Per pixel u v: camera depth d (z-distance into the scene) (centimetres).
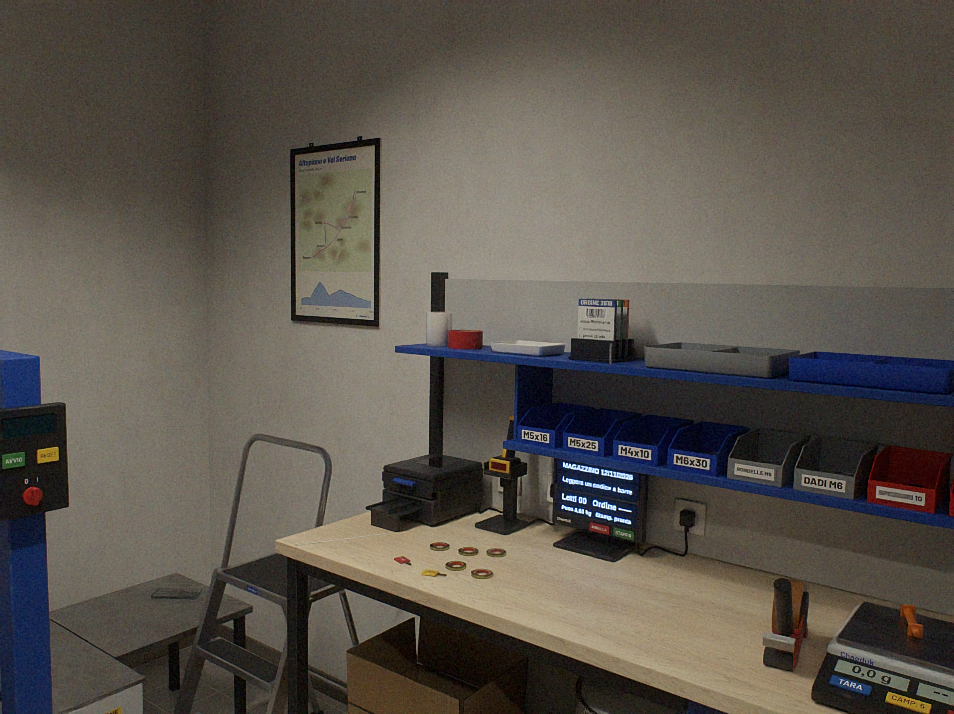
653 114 206.0
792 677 141.1
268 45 298.8
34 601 198.8
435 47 249.2
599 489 205.3
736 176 193.9
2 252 270.4
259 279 311.7
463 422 248.0
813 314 181.7
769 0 186.3
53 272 284.3
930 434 168.7
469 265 246.8
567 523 212.2
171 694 300.6
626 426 196.5
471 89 241.7
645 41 206.0
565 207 224.2
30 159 275.2
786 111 185.7
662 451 186.8
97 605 272.8
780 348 186.7
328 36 278.5
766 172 189.4
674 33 201.1
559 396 225.5
